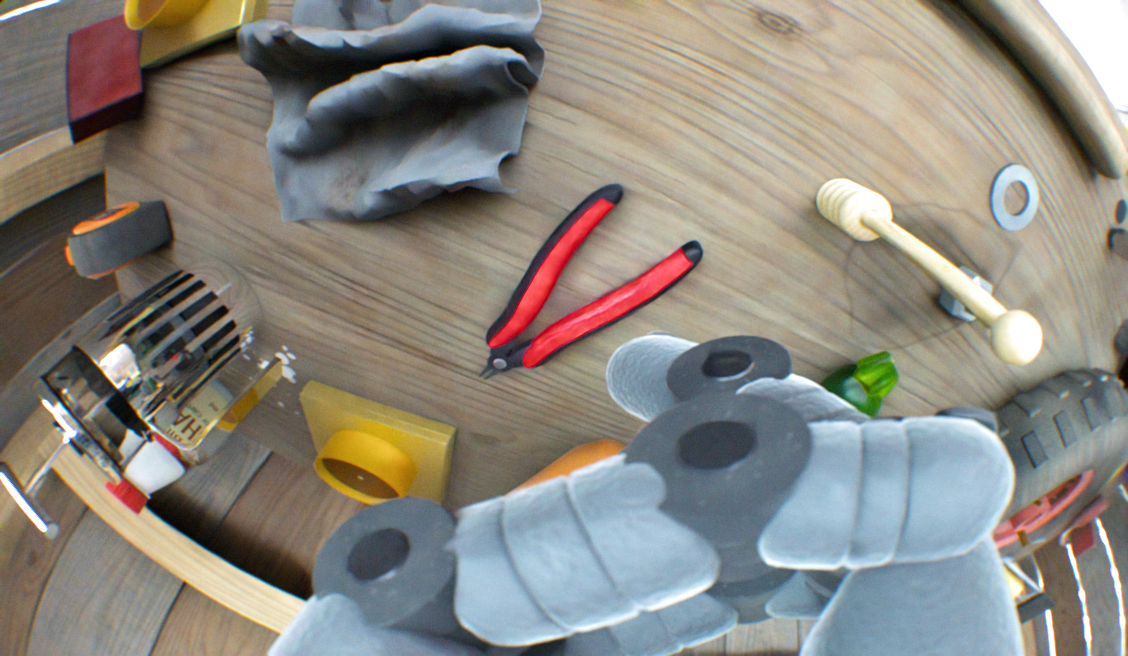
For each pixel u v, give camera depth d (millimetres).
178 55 106
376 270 186
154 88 121
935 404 193
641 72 121
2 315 122
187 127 140
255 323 206
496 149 140
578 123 136
